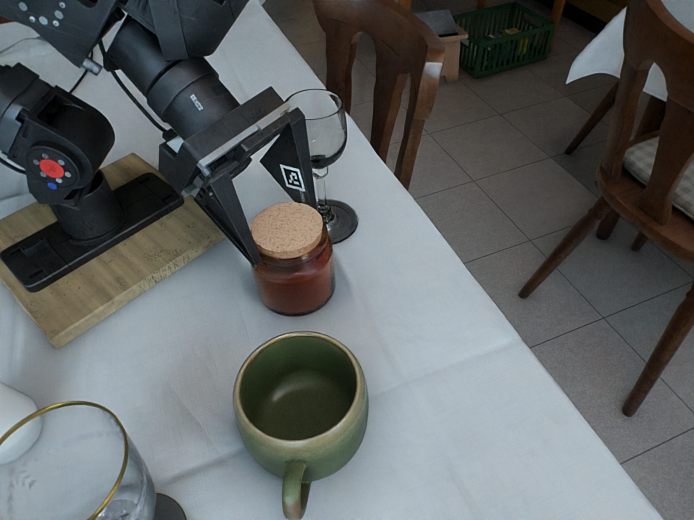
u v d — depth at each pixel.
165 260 0.535
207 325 0.496
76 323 0.484
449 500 0.379
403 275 0.530
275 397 0.430
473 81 2.295
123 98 0.803
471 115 2.105
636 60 0.893
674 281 1.471
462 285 0.518
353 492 0.385
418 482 0.388
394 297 0.511
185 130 0.408
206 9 0.358
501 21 2.507
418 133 0.830
